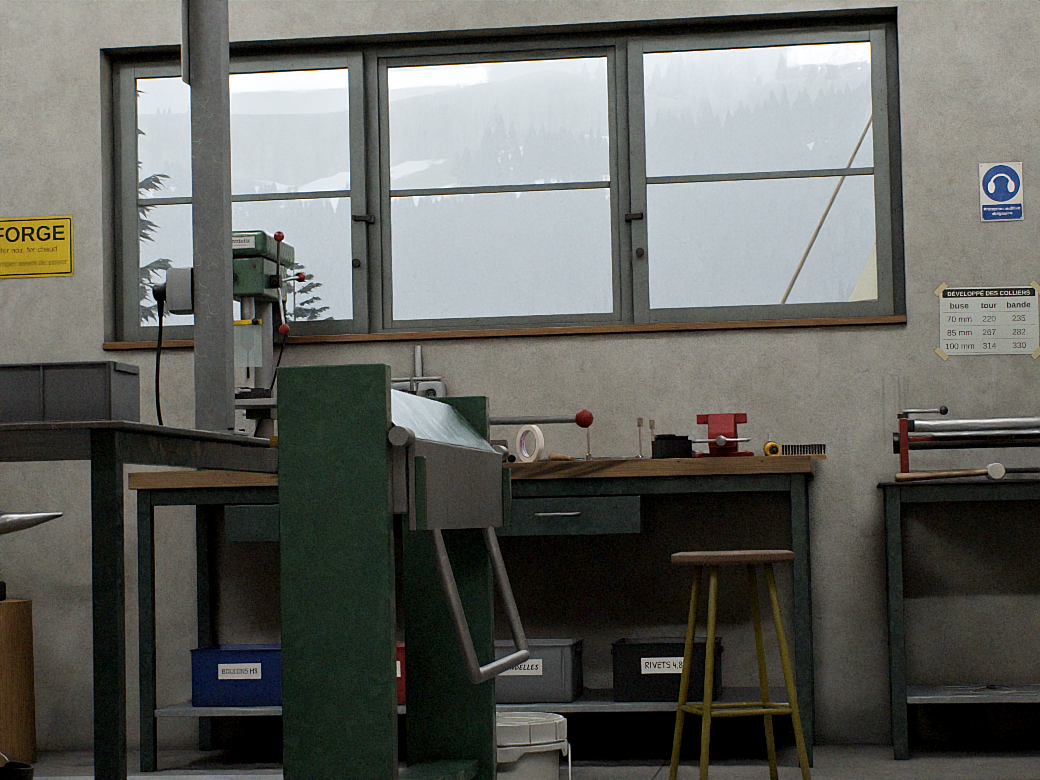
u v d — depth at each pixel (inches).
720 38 291.77
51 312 298.54
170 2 298.40
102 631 139.66
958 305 282.00
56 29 300.41
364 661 144.67
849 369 283.59
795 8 286.83
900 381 282.64
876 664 281.30
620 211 293.81
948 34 283.98
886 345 283.10
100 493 140.12
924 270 282.91
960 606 280.23
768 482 257.88
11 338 299.13
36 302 298.90
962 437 267.29
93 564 139.95
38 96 300.29
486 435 185.86
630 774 252.36
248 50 301.93
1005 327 281.06
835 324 283.35
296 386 146.20
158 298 167.58
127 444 143.17
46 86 300.20
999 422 268.34
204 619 291.14
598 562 286.78
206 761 276.82
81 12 300.04
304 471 145.84
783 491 281.82
